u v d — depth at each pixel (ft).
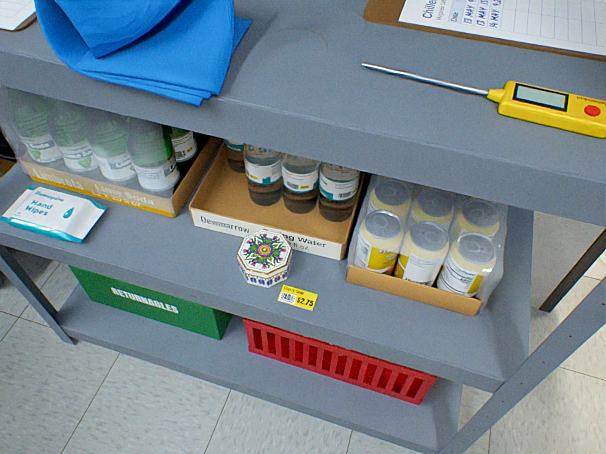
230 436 3.716
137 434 3.720
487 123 1.454
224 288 2.612
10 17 1.758
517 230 2.870
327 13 1.824
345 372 3.478
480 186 1.455
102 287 3.744
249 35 1.730
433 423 3.471
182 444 3.679
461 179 1.457
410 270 2.415
